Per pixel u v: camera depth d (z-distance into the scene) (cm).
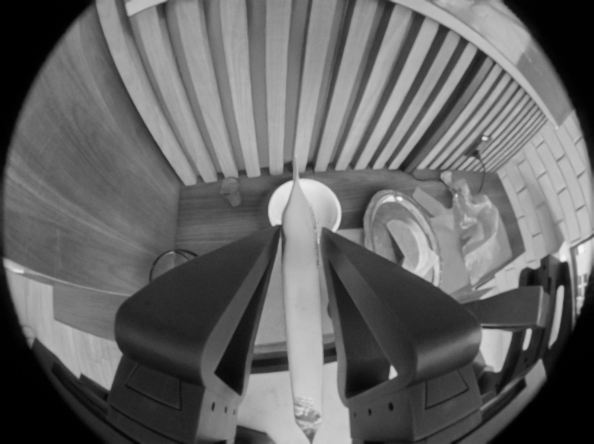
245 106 31.1
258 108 35.0
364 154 48.7
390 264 5.7
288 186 47.3
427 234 48.1
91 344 62.8
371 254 6.5
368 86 29.7
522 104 25.6
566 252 25.1
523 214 54.4
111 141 20.3
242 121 34.1
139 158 28.9
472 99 29.8
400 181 55.0
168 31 16.2
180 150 39.0
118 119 21.1
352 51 23.1
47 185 8.8
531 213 48.8
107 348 65.6
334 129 39.6
